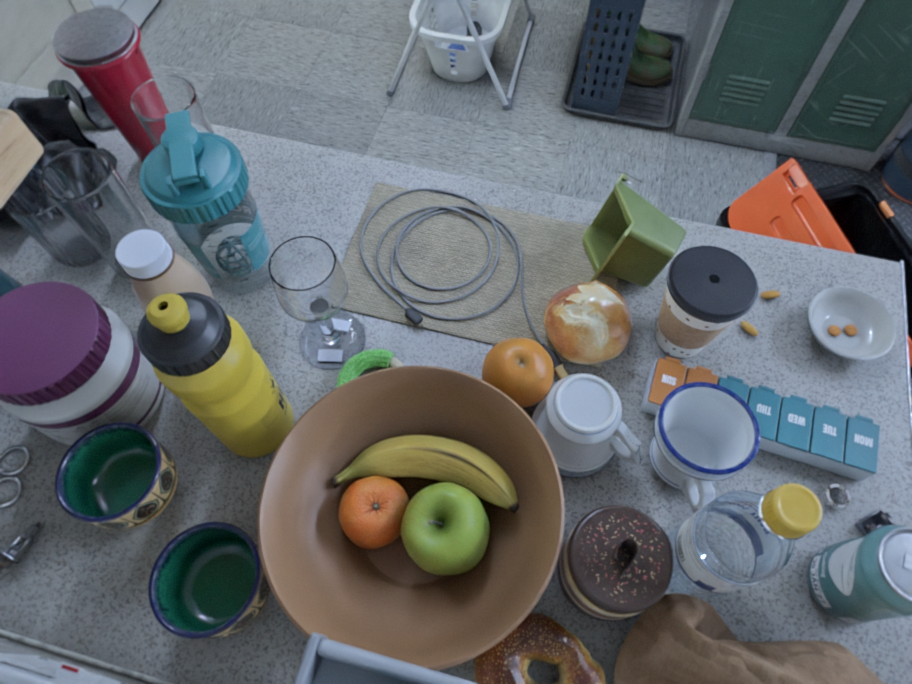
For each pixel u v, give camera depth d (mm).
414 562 580
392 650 498
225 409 530
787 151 2012
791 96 1847
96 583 580
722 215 1518
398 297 717
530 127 2087
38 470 628
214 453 636
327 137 2066
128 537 599
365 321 706
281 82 2183
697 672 496
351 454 602
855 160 1977
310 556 551
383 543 557
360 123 2095
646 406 643
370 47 2264
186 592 558
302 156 817
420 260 740
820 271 736
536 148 2045
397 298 716
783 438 613
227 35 2293
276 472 544
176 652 554
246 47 2264
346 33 2298
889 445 640
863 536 544
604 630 562
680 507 612
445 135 2070
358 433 603
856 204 1597
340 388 574
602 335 640
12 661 388
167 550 530
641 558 518
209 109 2124
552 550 512
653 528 528
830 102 1832
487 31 2295
